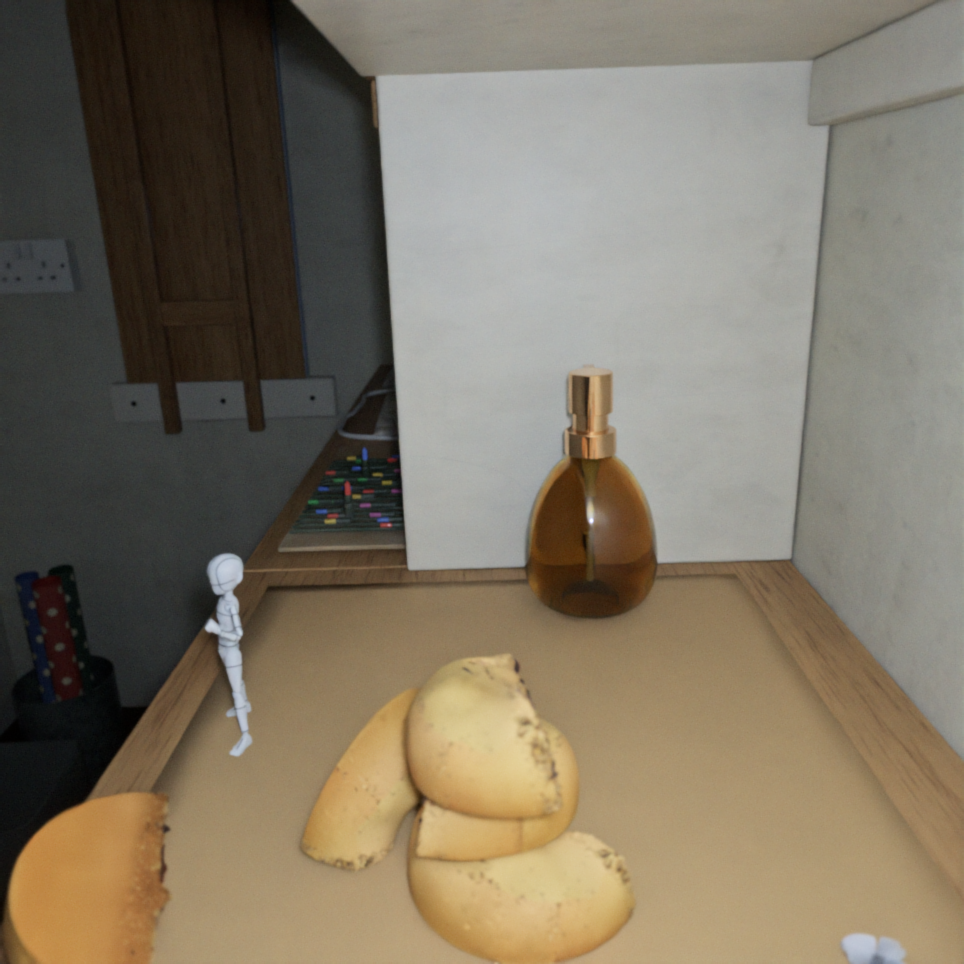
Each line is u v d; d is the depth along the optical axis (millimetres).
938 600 422
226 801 386
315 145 1383
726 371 579
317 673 491
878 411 482
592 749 414
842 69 466
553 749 325
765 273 559
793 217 548
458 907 300
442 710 292
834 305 539
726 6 366
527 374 580
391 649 515
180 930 316
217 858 351
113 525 1591
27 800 1417
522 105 527
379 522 696
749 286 561
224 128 1284
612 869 307
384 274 1446
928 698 435
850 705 443
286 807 380
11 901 278
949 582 412
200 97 1311
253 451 1545
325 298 1459
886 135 463
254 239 1377
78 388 1510
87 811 324
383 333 1478
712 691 460
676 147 535
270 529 721
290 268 1391
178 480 1563
